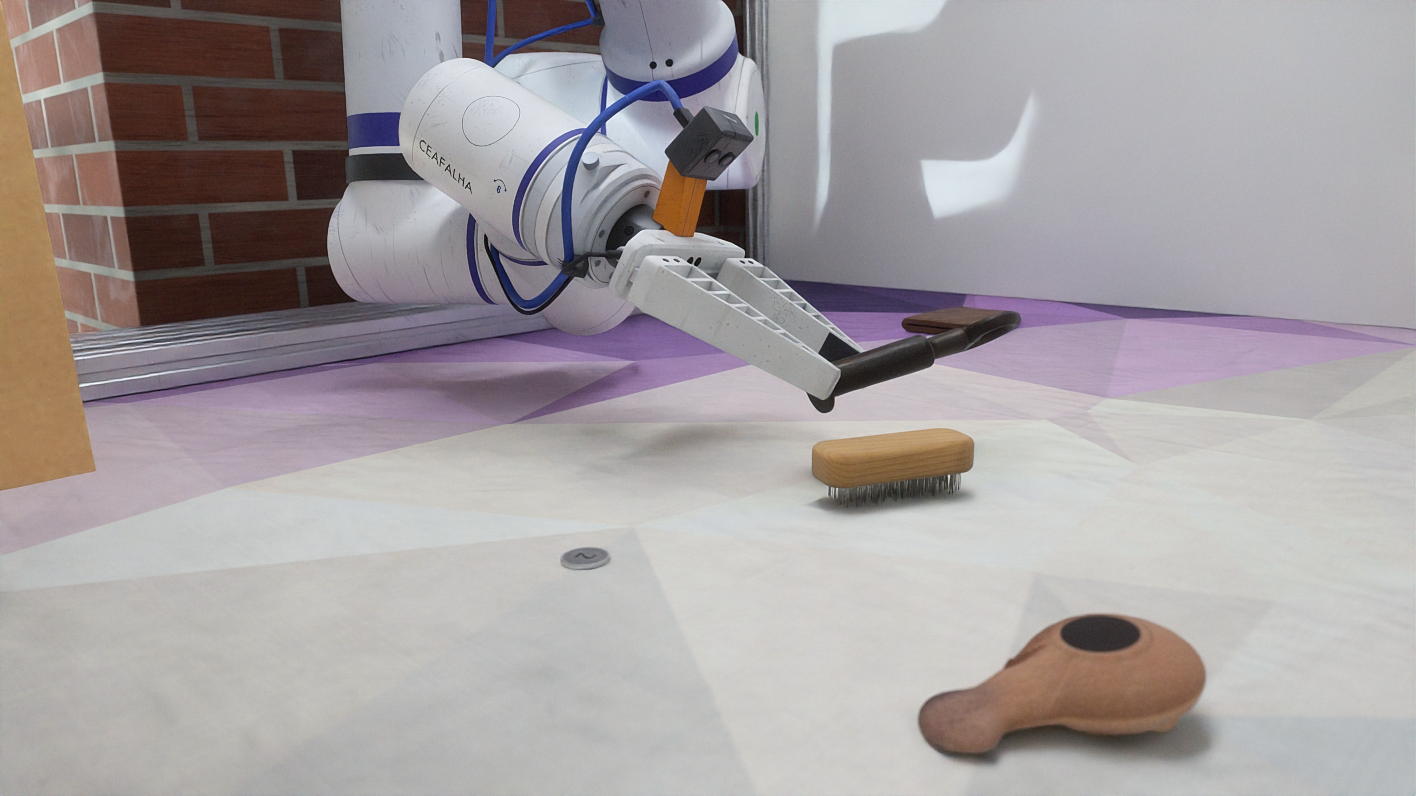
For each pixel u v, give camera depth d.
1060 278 1.366
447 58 0.833
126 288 1.202
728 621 0.426
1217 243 1.220
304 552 0.514
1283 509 0.546
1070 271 1.355
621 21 1.072
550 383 0.913
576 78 1.209
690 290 0.600
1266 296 1.192
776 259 1.714
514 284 0.822
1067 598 0.441
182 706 0.367
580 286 0.818
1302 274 1.161
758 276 0.718
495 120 0.693
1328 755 0.321
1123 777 0.312
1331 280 1.142
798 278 1.687
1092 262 1.332
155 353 0.910
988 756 0.325
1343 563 0.472
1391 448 0.654
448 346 1.121
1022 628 0.413
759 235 1.696
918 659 0.389
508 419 0.783
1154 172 1.257
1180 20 1.205
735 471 0.636
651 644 0.406
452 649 0.406
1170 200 1.249
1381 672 0.372
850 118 1.559
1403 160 1.076
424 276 0.833
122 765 0.330
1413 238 1.081
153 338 0.964
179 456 0.698
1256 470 0.614
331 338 1.028
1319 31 1.109
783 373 0.598
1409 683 0.364
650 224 0.666
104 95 1.134
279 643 0.415
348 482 0.631
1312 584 0.450
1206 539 0.505
